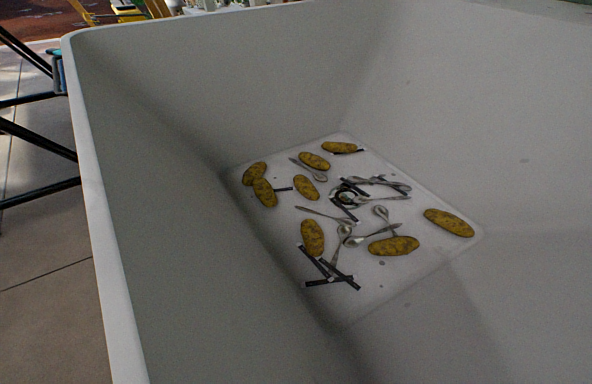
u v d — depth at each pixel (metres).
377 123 0.423
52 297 0.750
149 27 0.184
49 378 0.618
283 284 0.258
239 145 0.393
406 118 0.362
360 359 0.204
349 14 0.258
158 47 0.200
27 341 0.672
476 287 0.230
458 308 0.210
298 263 0.331
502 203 0.312
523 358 0.135
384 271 0.324
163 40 0.197
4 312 0.722
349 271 0.324
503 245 0.295
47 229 0.913
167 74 0.225
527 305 0.174
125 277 0.053
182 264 0.082
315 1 0.226
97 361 0.642
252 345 0.087
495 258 0.271
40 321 0.706
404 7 0.270
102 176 0.074
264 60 0.261
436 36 0.262
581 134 0.210
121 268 0.054
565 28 0.183
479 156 0.300
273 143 0.440
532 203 0.280
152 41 0.194
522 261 0.237
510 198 0.298
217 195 0.275
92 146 0.083
